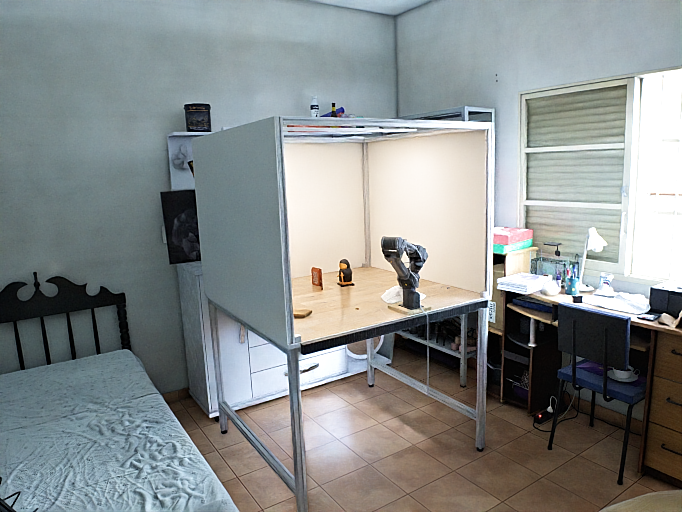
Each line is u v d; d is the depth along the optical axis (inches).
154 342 133.41
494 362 140.06
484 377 105.41
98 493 66.96
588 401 122.13
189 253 130.58
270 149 74.01
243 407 128.89
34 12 108.35
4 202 110.18
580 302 104.76
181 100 129.19
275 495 96.09
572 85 115.08
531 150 127.44
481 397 105.61
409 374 151.16
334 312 94.83
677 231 163.77
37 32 109.25
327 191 128.95
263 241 80.68
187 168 130.40
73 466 73.42
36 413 90.98
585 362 108.65
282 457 109.23
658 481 94.01
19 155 110.64
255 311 87.82
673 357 88.24
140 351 131.62
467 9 138.03
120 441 80.49
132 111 122.91
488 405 129.24
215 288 106.66
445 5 144.59
